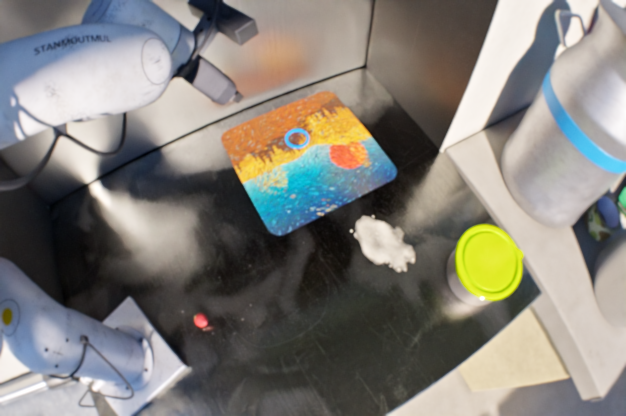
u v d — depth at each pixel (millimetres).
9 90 173
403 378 554
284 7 653
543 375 728
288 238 683
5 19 348
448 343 580
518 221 694
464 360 562
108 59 223
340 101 851
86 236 683
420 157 773
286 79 828
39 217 642
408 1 629
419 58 696
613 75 385
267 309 618
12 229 503
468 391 1191
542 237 674
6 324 268
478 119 765
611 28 346
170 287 635
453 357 566
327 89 874
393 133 805
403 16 670
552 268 638
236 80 755
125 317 586
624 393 1045
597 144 458
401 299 623
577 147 498
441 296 623
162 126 748
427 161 768
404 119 827
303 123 817
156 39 273
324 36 769
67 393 644
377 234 685
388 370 562
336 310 617
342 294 630
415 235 684
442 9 559
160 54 277
